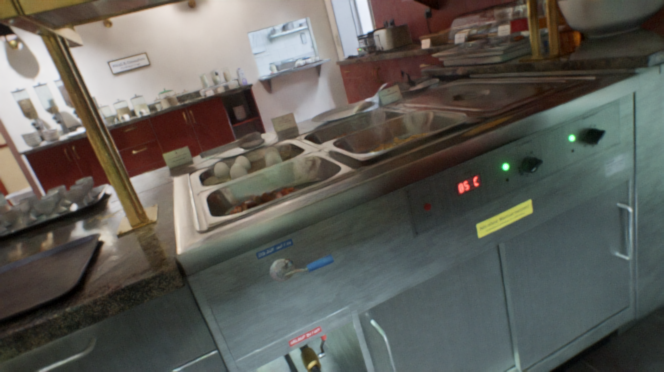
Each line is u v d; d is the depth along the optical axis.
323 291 0.801
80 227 1.027
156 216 0.930
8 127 4.627
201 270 0.686
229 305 0.735
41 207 1.140
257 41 9.084
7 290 0.741
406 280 0.873
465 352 1.038
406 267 0.863
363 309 0.850
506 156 0.891
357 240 0.803
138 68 4.963
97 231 0.954
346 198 0.755
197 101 4.688
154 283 0.648
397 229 0.832
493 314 1.043
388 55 3.337
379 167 0.822
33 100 4.654
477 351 1.053
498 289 1.029
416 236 0.852
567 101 0.903
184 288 0.698
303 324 0.802
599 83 0.974
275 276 0.749
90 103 0.883
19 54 4.512
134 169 4.629
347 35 5.543
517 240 0.977
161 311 0.692
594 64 1.064
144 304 0.679
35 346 0.605
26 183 6.186
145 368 0.705
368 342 0.915
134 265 0.704
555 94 0.973
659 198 1.134
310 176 1.048
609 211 1.077
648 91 1.016
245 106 5.497
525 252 0.996
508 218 0.938
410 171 0.793
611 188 1.059
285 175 1.046
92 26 4.697
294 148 1.251
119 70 4.881
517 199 0.935
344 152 0.941
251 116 5.278
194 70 5.196
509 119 0.894
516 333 1.053
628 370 1.202
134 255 0.748
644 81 1.002
